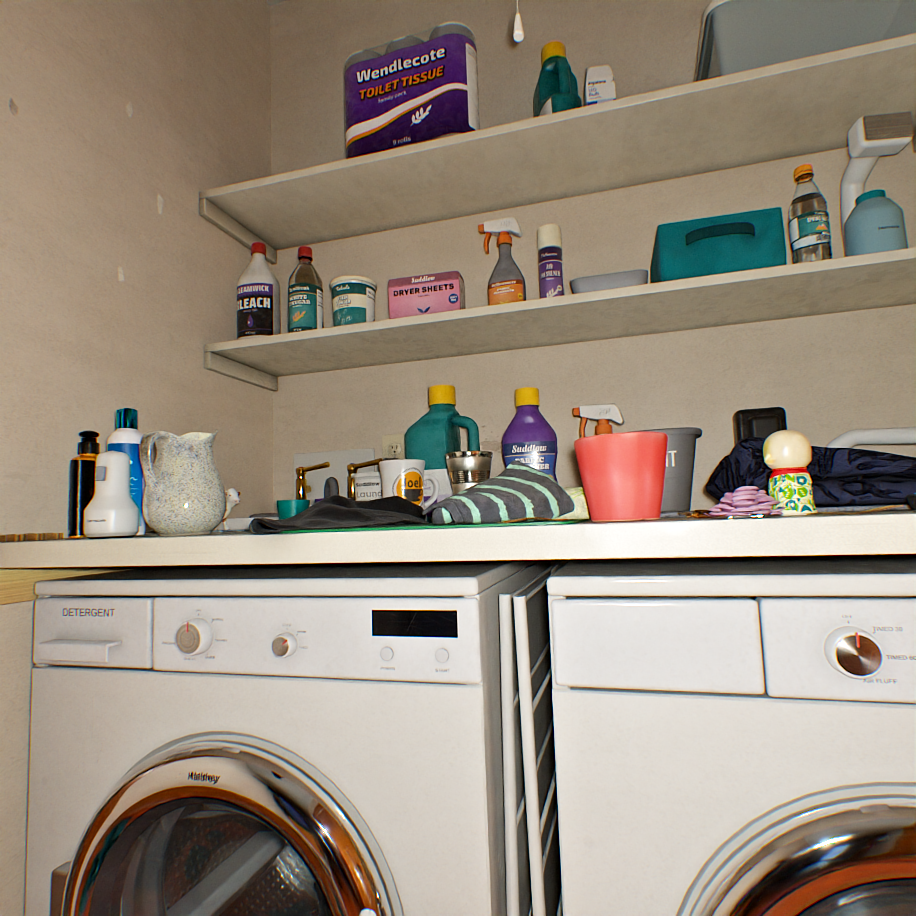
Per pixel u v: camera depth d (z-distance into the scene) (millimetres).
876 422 1235
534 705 721
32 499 967
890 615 570
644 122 1183
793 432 642
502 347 1437
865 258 1016
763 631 601
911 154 1258
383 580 721
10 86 974
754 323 1317
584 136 1220
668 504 1172
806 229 1073
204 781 713
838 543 529
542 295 1303
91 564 760
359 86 1360
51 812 831
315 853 667
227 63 1543
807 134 1241
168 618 799
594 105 1150
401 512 957
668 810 613
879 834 525
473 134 1216
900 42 1010
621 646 636
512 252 1487
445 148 1242
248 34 1643
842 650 561
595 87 1203
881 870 521
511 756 693
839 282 1094
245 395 1529
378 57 1353
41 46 1033
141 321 1211
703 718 611
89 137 1117
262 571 890
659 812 616
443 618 692
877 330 1249
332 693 728
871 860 522
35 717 853
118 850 757
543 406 1433
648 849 616
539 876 657
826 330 1275
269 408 1629
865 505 738
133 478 912
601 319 1254
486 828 665
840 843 532
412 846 685
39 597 874
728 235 1101
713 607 614
